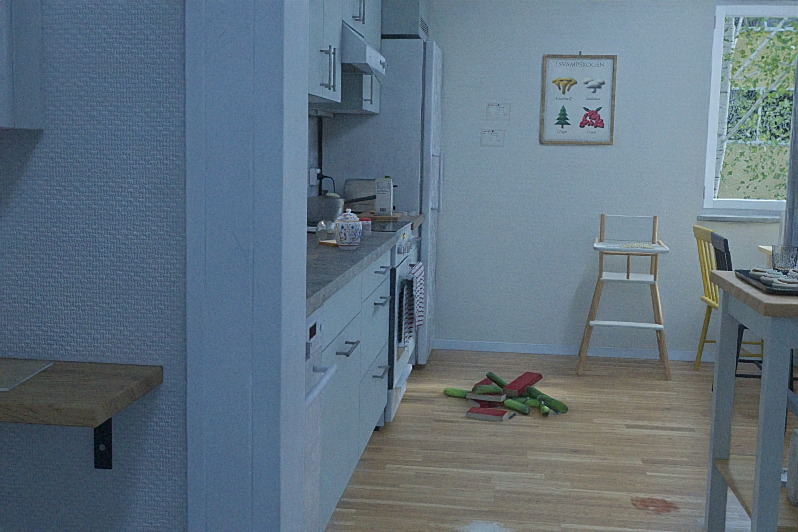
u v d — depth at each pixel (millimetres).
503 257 5874
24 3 950
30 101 969
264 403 1007
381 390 3947
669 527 3195
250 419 1000
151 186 995
